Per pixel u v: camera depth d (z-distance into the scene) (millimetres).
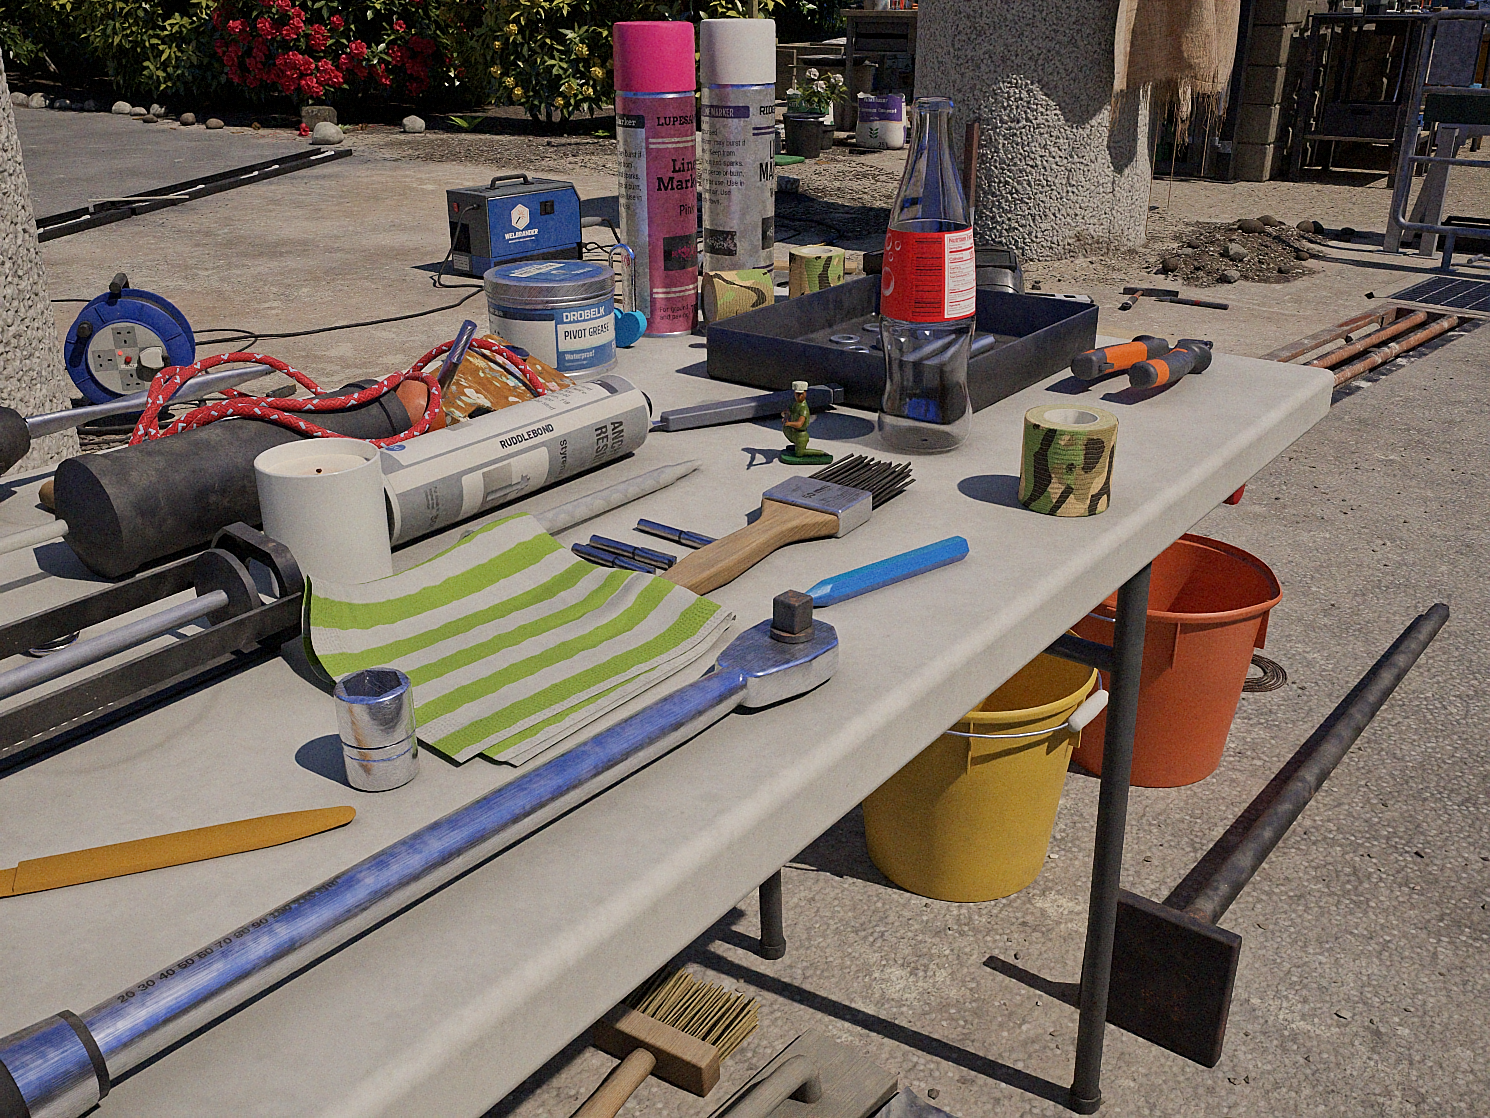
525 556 662
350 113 11212
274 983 399
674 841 465
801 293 1218
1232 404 947
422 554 701
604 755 480
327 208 6713
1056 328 1001
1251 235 5437
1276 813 1656
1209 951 1332
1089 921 1225
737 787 496
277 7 10029
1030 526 735
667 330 1128
